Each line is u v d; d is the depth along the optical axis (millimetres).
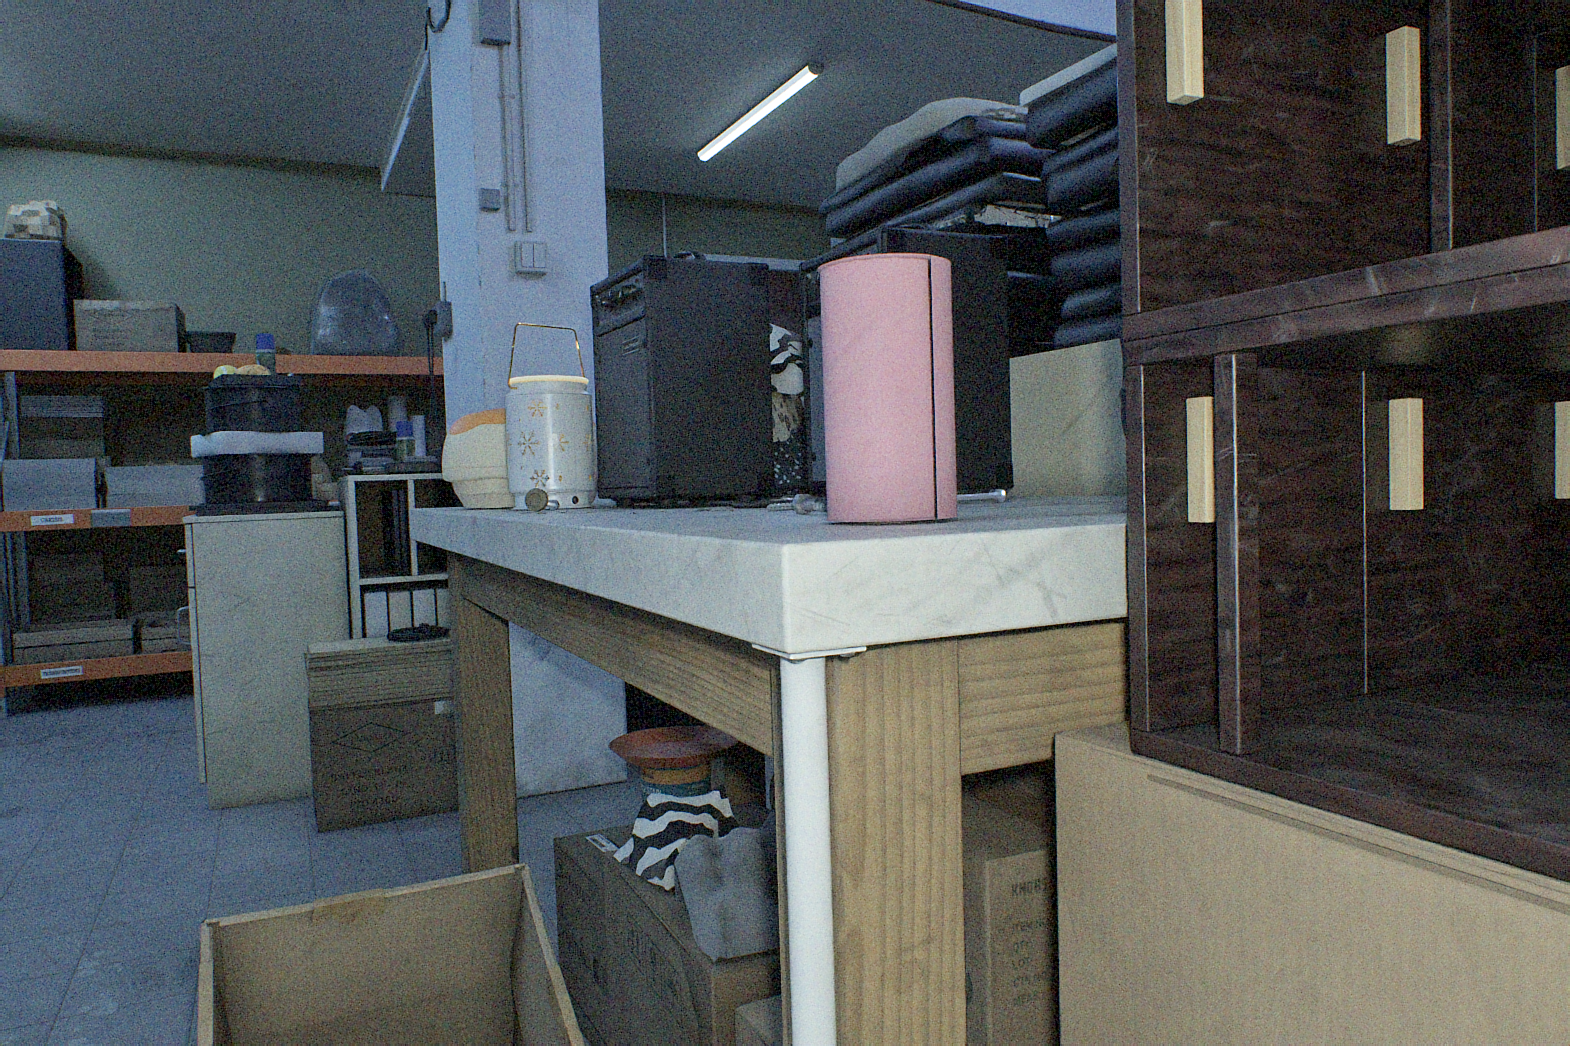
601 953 1505
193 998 1768
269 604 2882
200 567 2808
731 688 699
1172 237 511
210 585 2820
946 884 583
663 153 5175
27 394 4639
